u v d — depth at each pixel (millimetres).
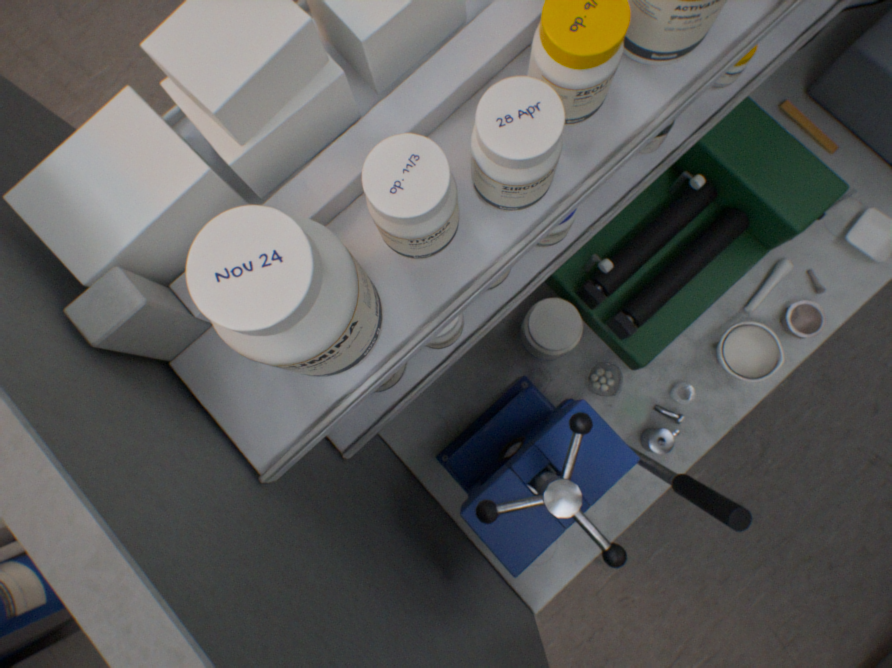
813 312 1146
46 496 291
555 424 699
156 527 321
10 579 1842
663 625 1931
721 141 1021
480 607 806
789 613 1915
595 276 1055
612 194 812
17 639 1643
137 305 408
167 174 437
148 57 2345
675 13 449
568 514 583
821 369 2020
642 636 1930
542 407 1002
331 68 458
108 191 438
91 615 281
